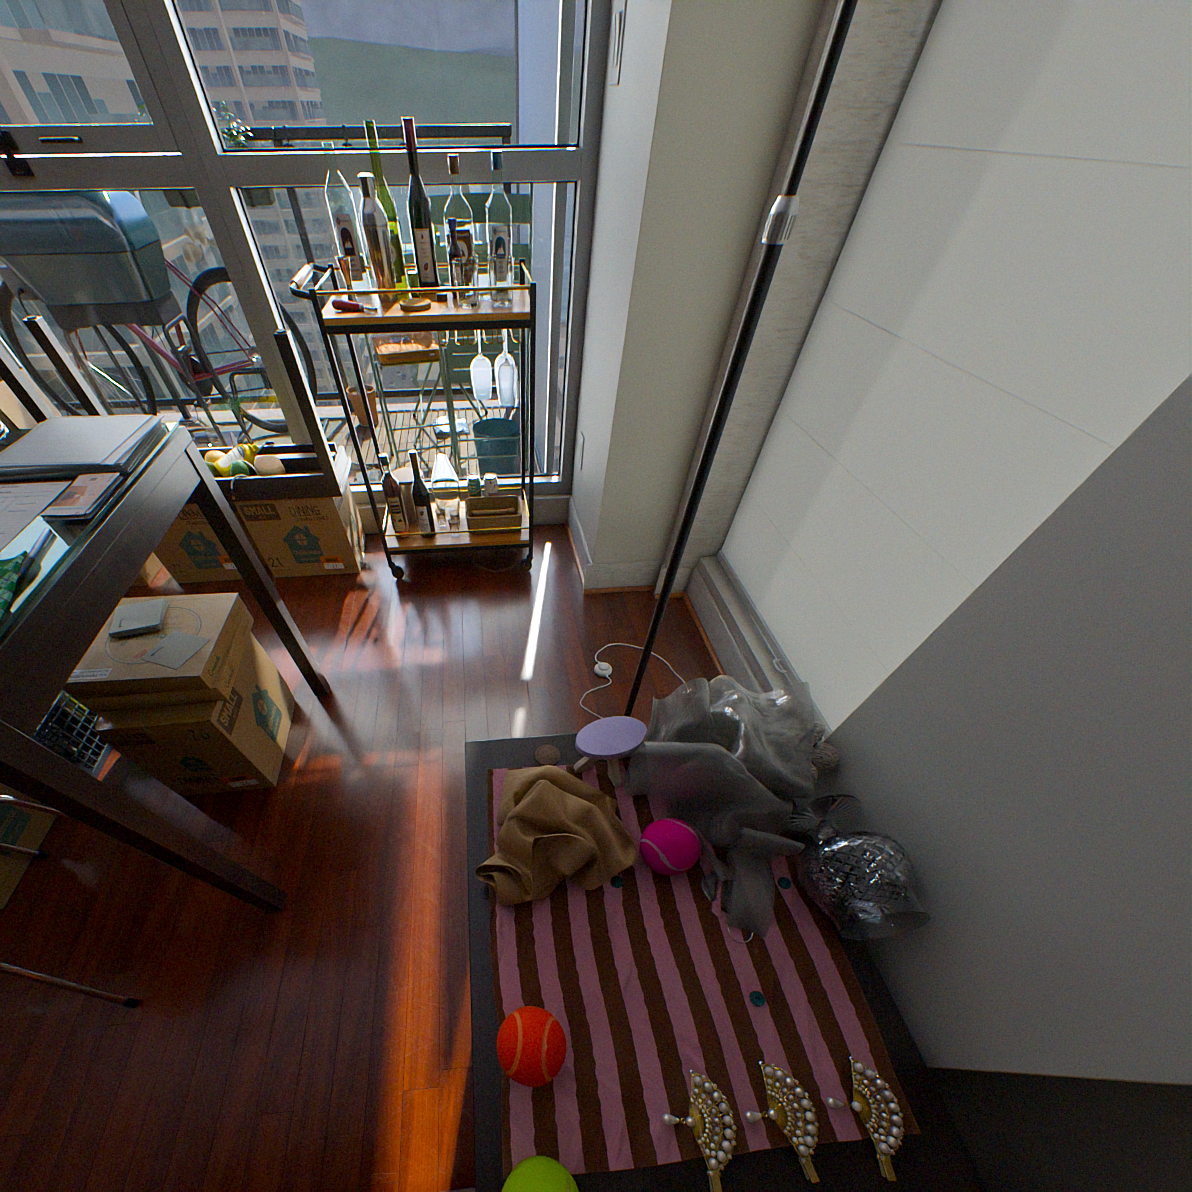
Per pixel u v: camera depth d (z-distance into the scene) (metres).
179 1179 0.849
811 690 1.252
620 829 0.496
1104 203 0.609
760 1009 0.413
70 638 0.622
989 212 0.742
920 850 0.408
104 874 1.189
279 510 1.701
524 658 1.644
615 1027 0.406
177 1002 1.018
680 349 1.230
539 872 0.439
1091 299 0.630
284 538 1.793
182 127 1.191
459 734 1.447
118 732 1.059
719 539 1.662
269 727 1.328
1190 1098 0.405
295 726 1.470
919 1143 0.360
